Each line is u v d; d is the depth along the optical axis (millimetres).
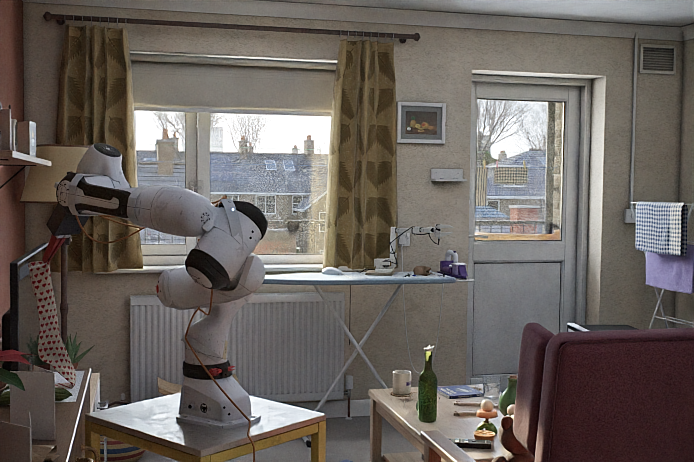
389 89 4947
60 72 4525
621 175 5437
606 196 5420
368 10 4938
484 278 5526
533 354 1955
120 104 4621
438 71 5107
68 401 2191
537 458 1930
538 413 1955
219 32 4787
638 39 5413
